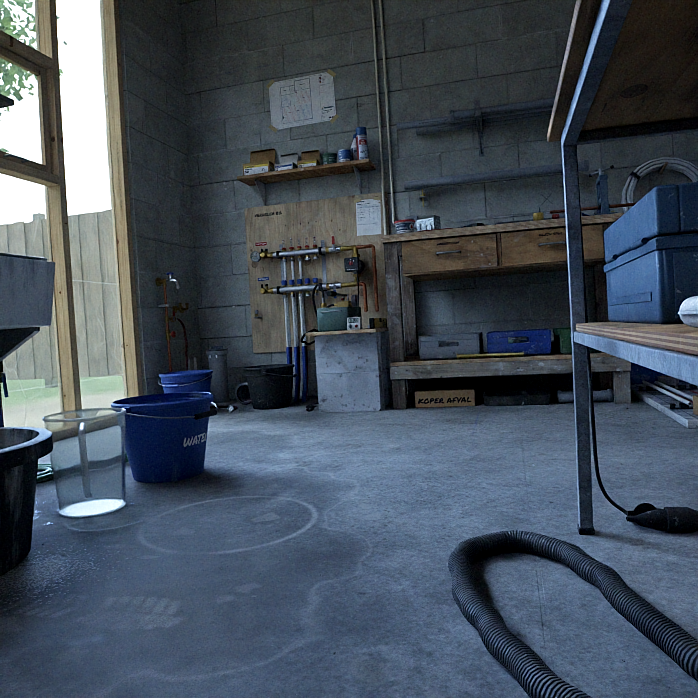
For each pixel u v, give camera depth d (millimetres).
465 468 1751
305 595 975
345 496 1538
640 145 3193
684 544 1077
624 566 1004
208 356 3657
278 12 3681
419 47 3471
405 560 1096
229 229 3840
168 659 799
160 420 1750
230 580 1052
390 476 1713
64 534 1351
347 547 1180
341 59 3593
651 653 740
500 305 3430
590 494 1156
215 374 3638
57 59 2761
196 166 3879
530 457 1834
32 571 1131
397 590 974
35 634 884
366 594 966
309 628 865
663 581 936
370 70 3552
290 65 3678
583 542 1124
